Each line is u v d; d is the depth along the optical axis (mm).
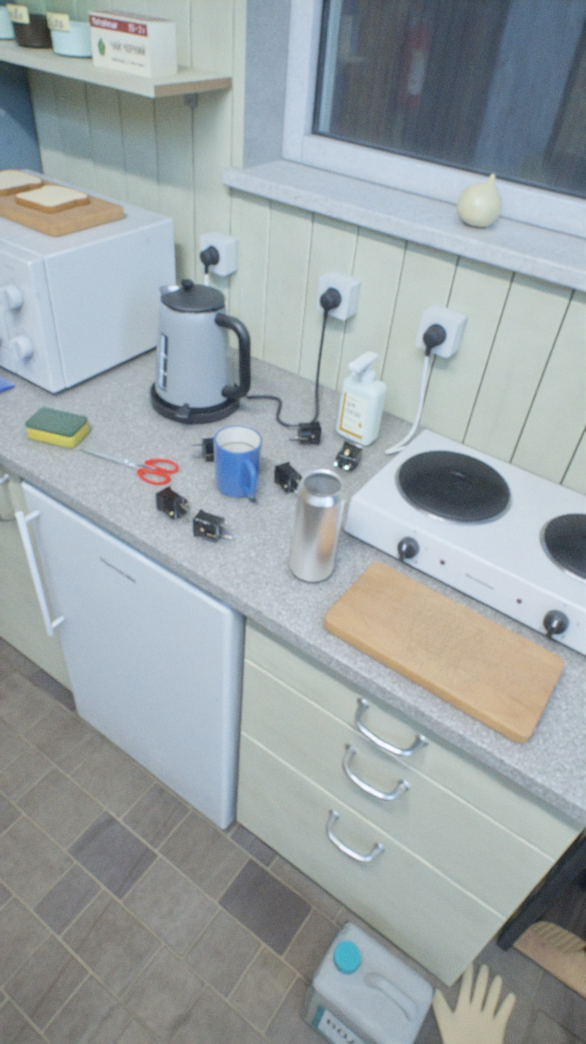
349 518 1042
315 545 924
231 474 1080
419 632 897
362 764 1043
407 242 1163
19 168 1544
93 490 1101
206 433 1253
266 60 1202
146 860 1504
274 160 1341
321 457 1224
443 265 1141
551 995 1370
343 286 1229
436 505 1006
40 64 1177
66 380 1301
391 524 1001
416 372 1281
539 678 855
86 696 1598
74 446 1182
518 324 1118
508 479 1089
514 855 929
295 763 1175
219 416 1279
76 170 1534
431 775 947
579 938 1323
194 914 1429
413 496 1019
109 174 1482
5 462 1164
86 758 1678
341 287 1233
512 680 849
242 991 1333
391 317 1254
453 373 1237
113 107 1381
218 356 1222
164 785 1639
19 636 1716
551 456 1206
